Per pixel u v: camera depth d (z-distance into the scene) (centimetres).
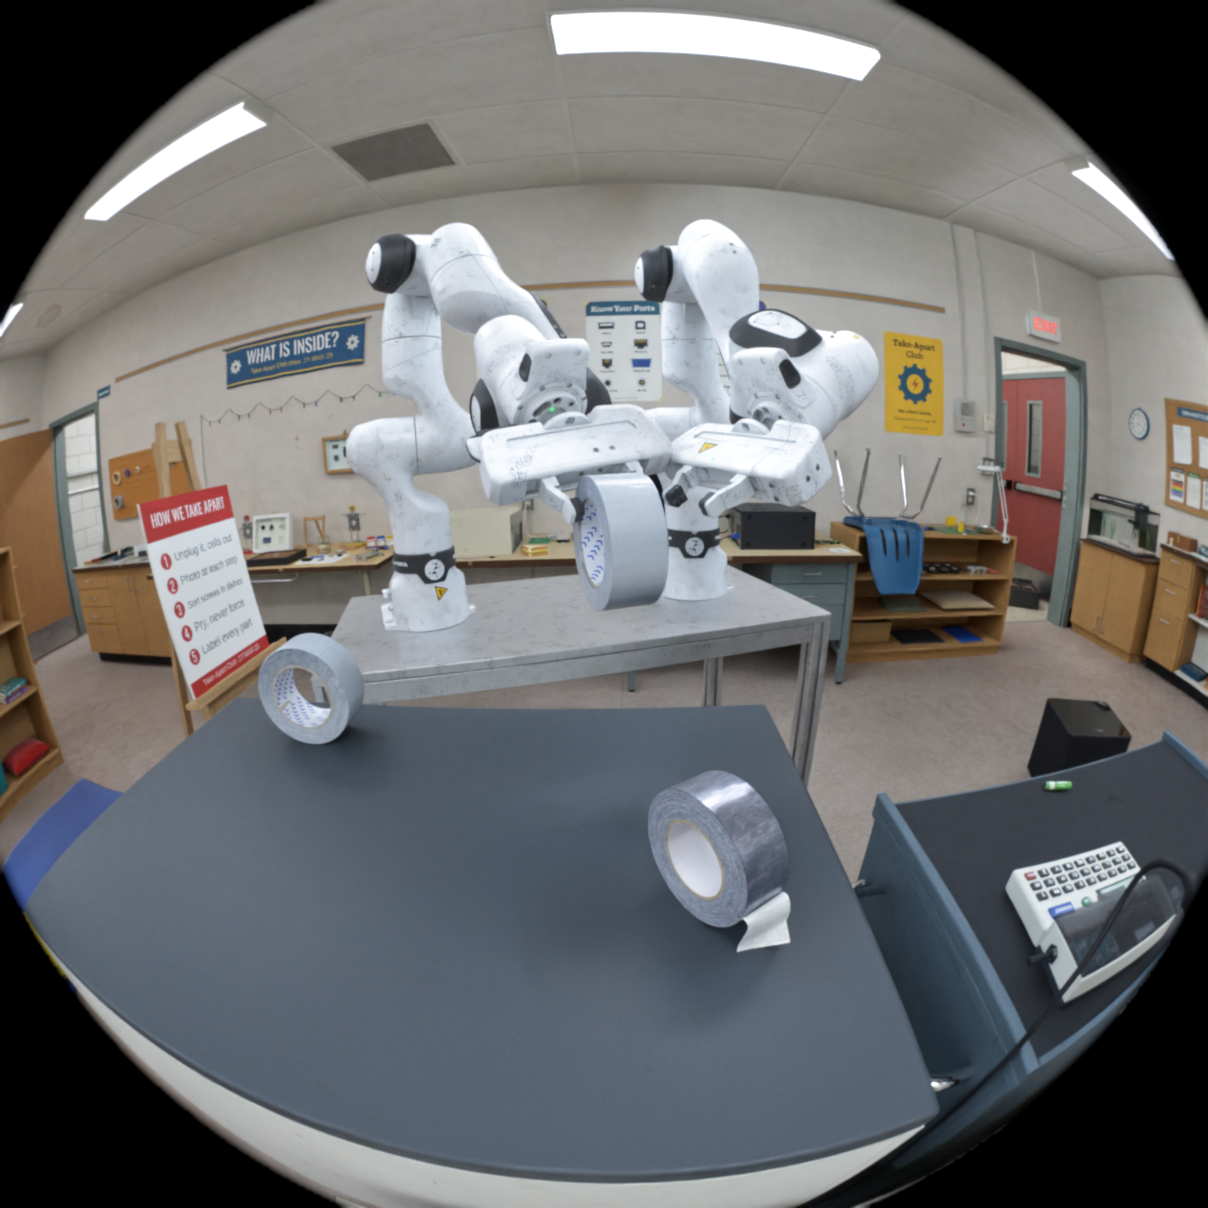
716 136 217.9
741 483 50.3
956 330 298.9
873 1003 26.6
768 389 54.1
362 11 86.8
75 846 34.1
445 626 101.1
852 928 33.3
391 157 219.5
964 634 331.0
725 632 97.8
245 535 328.5
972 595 325.9
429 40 122.2
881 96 149.9
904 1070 20.9
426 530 96.6
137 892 31.9
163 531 122.4
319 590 361.3
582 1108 21.7
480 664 86.7
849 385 55.1
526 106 187.4
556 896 39.0
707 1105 21.5
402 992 29.2
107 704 262.7
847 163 227.5
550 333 72.0
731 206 284.9
